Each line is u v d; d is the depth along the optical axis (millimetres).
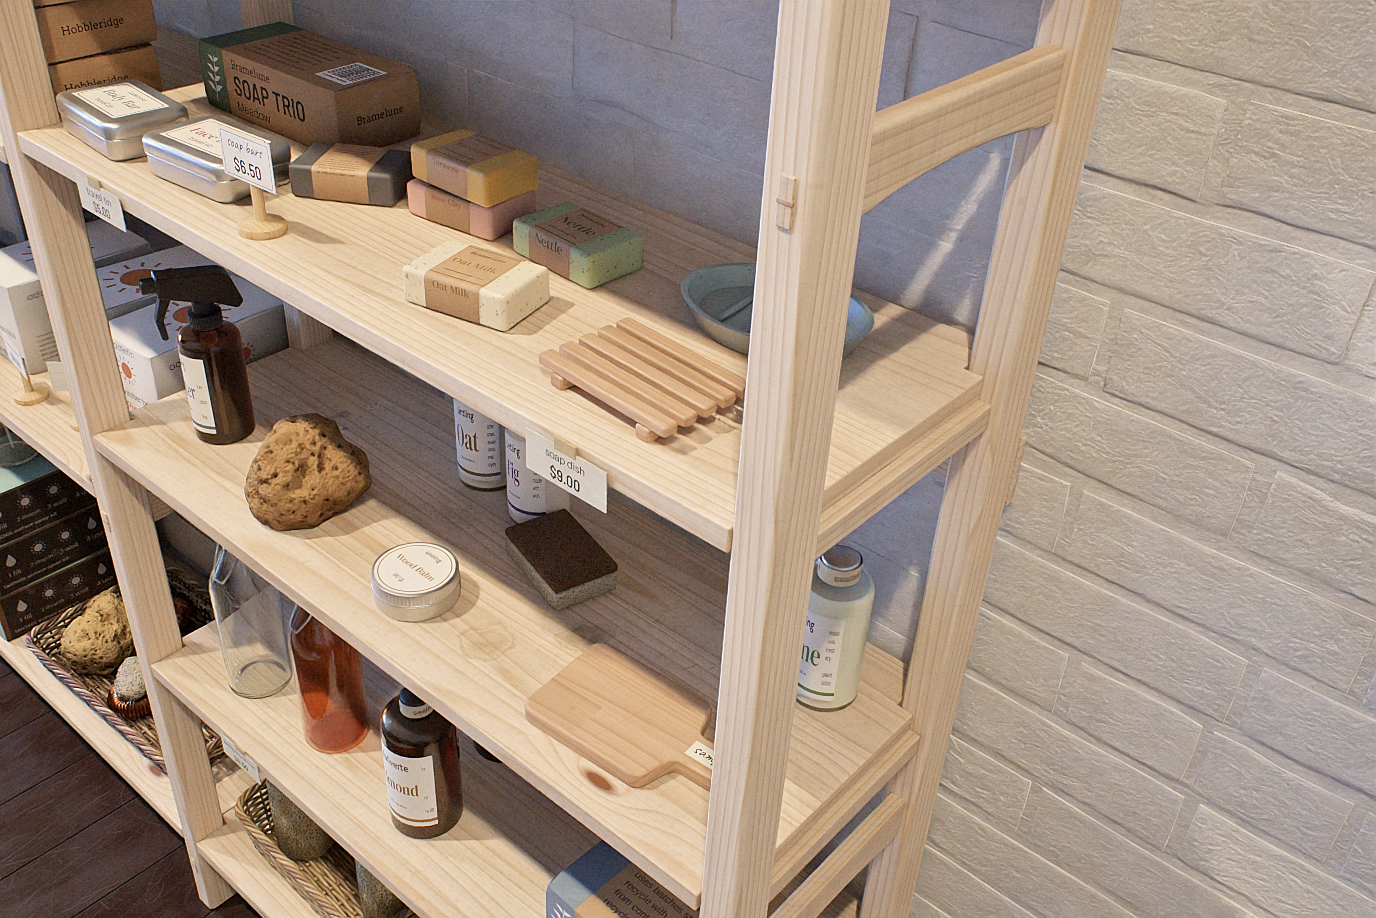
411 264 898
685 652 1092
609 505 1260
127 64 1248
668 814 948
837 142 572
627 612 1130
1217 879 981
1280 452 810
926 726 1043
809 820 957
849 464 770
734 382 808
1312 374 779
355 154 1058
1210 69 745
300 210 1031
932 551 966
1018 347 845
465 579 1156
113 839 1844
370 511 1232
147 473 1265
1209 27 736
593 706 1012
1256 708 896
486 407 821
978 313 917
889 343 897
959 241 905
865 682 1073
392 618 1108
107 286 1502
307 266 950
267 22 1278
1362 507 791
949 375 864
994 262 826
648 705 1016
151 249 1607
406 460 1306
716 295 929
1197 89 756
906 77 879
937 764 1094
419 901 1248
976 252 900
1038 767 1056
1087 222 833
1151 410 860
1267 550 843
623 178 1100
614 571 1138
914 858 1159
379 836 1309
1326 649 844
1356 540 801
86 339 1267
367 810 1336
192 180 1038
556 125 1129
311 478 1174
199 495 1240
